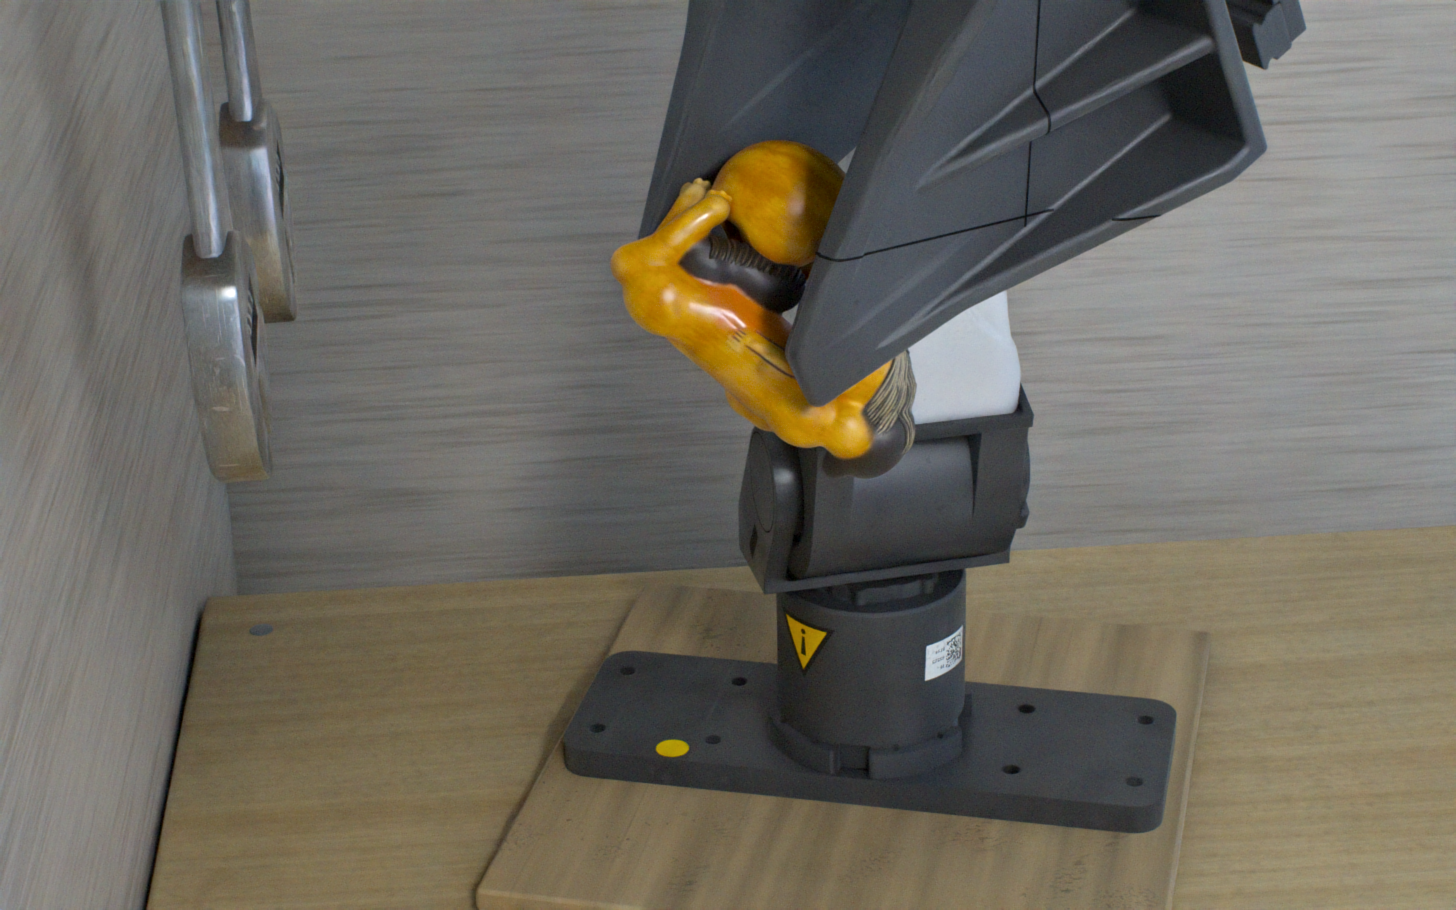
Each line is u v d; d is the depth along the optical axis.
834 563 0.849
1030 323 1.180
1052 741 0.916
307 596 1.062
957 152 0.412
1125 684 0.970
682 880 0.863
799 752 0.904
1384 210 1.173
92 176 0.858
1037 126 0.411
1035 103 0.414
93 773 0.800
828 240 0.410
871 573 0.882
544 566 1.207
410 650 1.021
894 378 0.430
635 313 0.426
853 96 0.459
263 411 0.724
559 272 1.152
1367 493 1.228
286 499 1.183
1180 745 0.932
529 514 1.196
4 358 0.700
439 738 0.962
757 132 0.448
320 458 1.177
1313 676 0.990
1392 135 1.159
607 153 1.133
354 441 1.175
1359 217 1.173
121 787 0.850
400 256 1.143
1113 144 0.431
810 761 0.902
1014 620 1.015
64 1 0.822
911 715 0.894
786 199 0.427
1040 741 0.916
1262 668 0.996
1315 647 1.009
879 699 0.889
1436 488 1.230
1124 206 0.424
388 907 0.868
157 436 0.972
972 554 0.866
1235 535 1.230
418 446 1.178
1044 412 1.198
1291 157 1.160
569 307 1.159
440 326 1.157
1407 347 1.200
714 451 1.191
